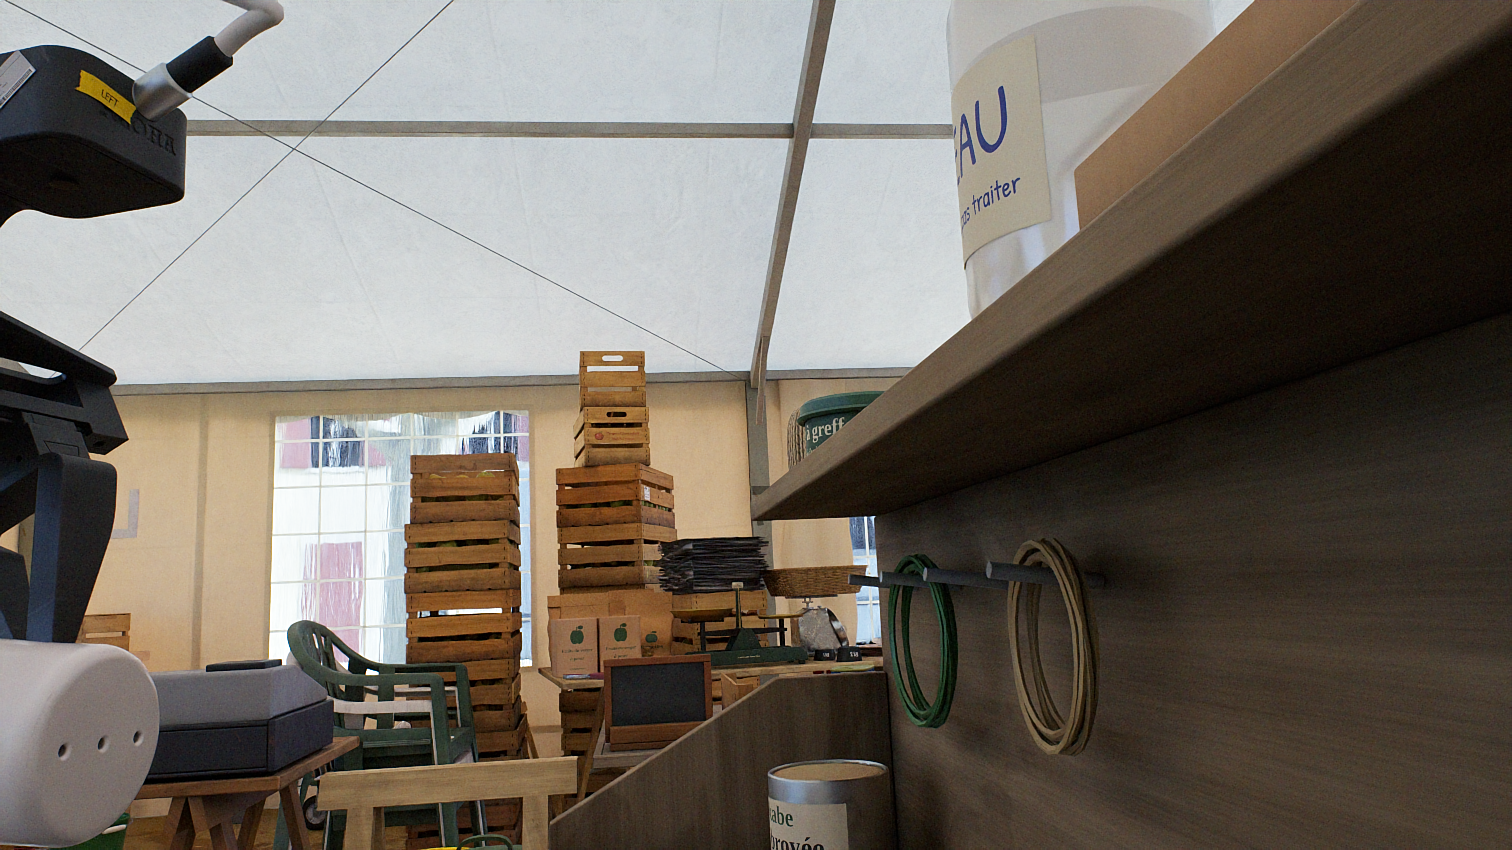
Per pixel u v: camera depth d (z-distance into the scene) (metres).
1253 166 0.169
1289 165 0.160
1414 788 0.292
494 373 5.897
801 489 0.653
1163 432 0.425
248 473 5.717
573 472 4.679
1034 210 0.336
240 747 1.758
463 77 3.918
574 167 4.409
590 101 4.088
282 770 1.820
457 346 5.580
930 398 0.357
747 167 4.508
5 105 0.262
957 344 0.326
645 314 5.452
